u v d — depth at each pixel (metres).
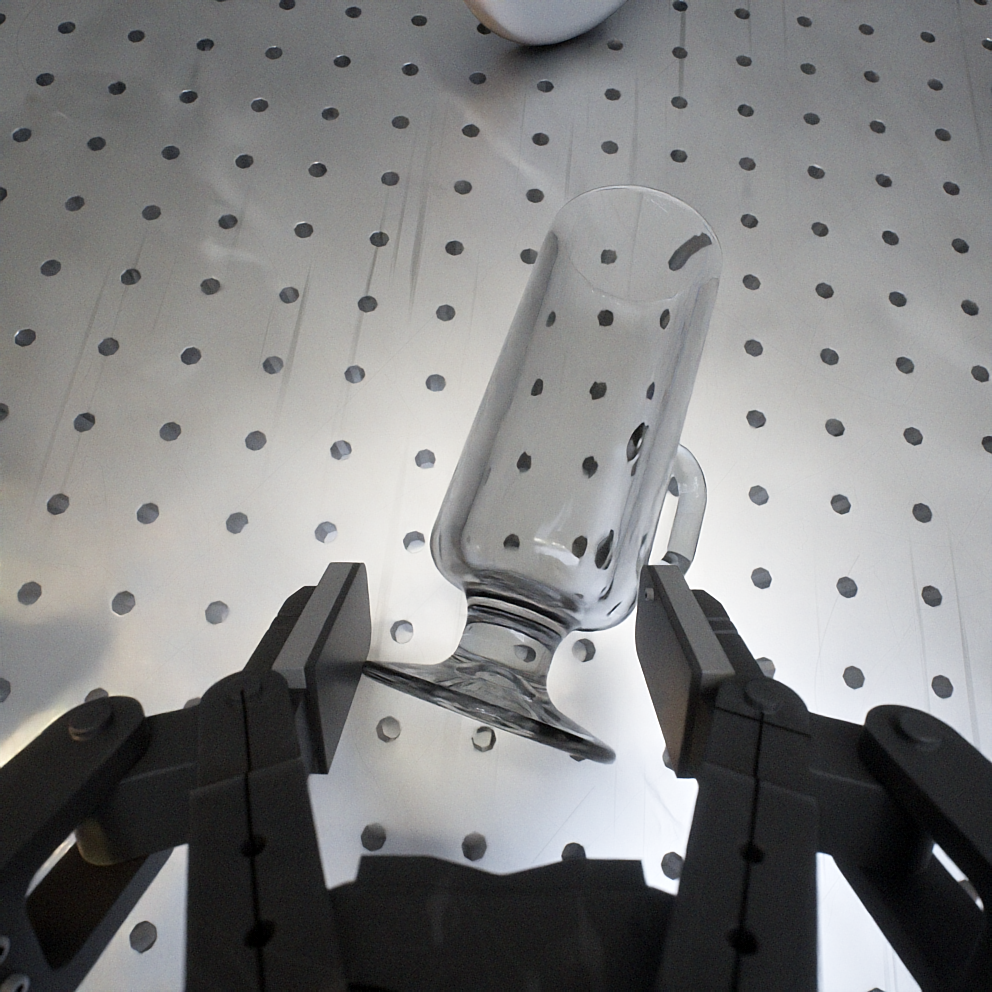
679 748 0.101
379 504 0.176
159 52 0.220
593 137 0.219
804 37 0.239
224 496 0.174
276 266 0.197
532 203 0.209
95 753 0.077
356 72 0.222
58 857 0.146
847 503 0.185
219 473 0.176
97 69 0.216
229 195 0.204
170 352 0.186
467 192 0.216
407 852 0.150
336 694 0.108
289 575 0.168
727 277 0.205
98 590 0.165
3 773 0.074
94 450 0.176
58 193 0.201
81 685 0.158
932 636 0.173
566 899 0.061
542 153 0.216
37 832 0.067
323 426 0.182
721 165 0.219
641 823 0.155
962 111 0.232
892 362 0.198
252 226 0.201
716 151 0.220
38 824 0.068
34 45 0.218
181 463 0.176
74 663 0.159
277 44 0.224
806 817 0.063
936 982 0.072
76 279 0.192
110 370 0.183
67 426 0.178
